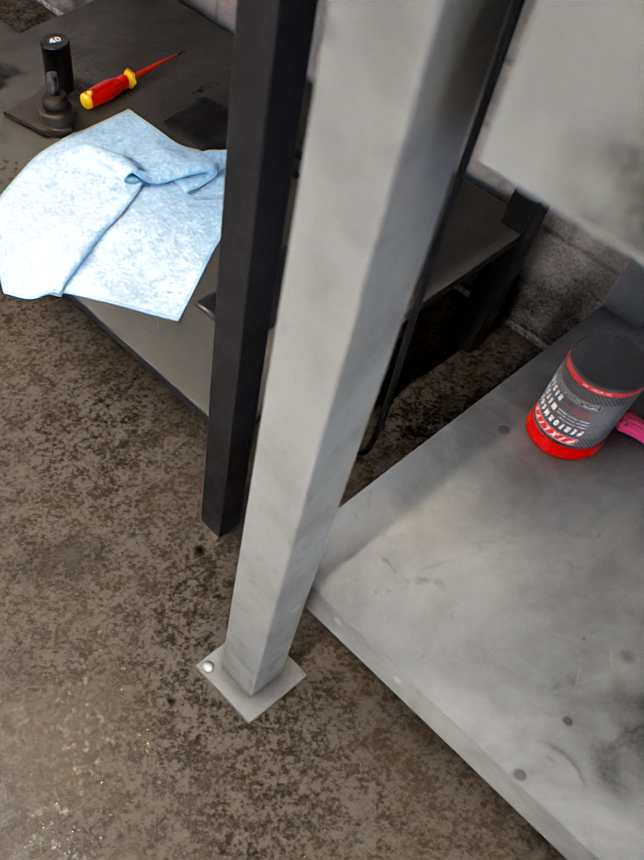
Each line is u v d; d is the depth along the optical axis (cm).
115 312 88.2
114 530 97.4
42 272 91.3
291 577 63.0
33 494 100.1
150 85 108.4
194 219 94.2
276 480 53.3
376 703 86.5
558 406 73.1
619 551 72.0
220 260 63.2
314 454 47.8
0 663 89.3
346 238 35.4
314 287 38.9
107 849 79.6
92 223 93.2
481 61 29.9
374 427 104.4
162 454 102.8
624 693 65.6
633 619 68.8
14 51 112.7
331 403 43.6
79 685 87.9
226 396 75.1
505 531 73.2
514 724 64.5
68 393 107.8
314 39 110.1
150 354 85.1
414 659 67.3
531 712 65.0
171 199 96.7
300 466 49.8
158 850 79.5
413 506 74.6
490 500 74.8
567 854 62.8
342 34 29.5
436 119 30.6
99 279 90.3
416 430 104.1
